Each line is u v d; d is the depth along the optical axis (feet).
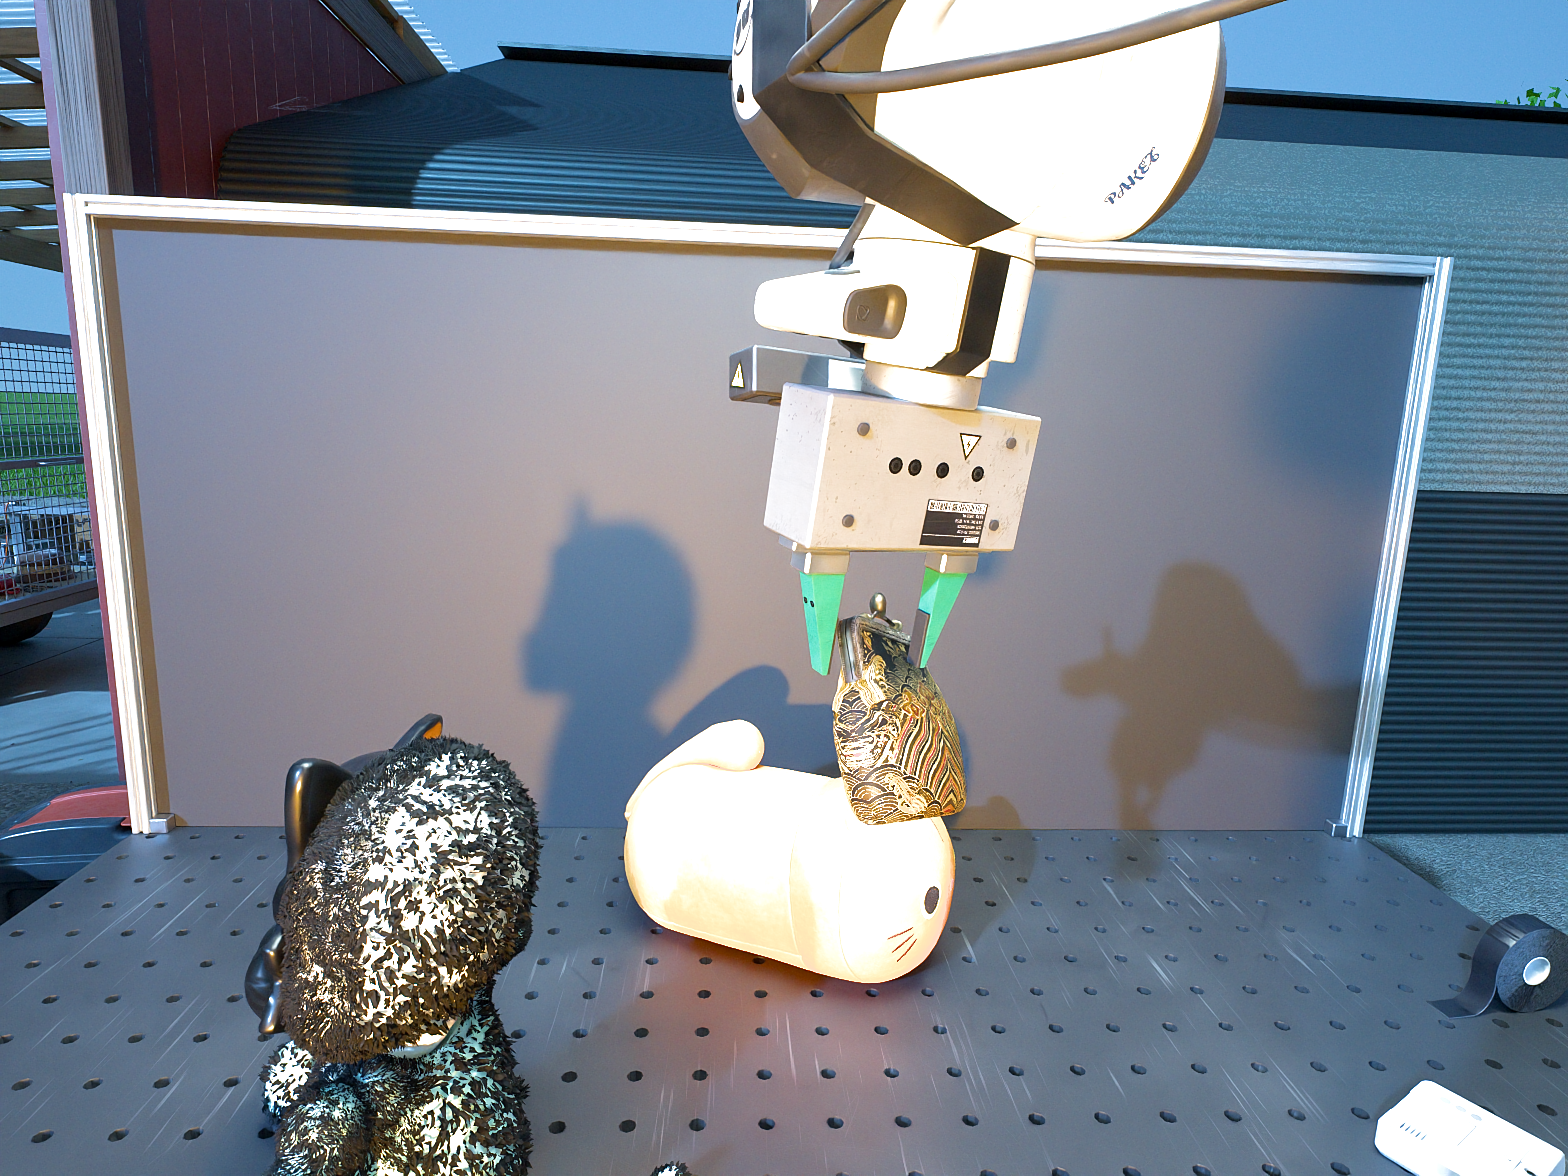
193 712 3.546
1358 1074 2.448
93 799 6.226
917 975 2.819
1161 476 3.600
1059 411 3.528
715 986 2.733
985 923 3.123
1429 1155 2.082
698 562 3.554
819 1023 2.582
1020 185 1.075
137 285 3.248
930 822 2.714
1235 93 18.944
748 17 1.012
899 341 1.341
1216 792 3.871
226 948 2.840
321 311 3.300
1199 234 8.788
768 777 2.915
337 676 3.554
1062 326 3.468
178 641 3.492
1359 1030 2.629
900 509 1.487
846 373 1.634
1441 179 10.250
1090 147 1.043
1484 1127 2.169
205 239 3.233
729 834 2.752
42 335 12.940
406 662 3.560
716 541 3.543
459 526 3.474
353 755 3.617
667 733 3.677
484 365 3.369
